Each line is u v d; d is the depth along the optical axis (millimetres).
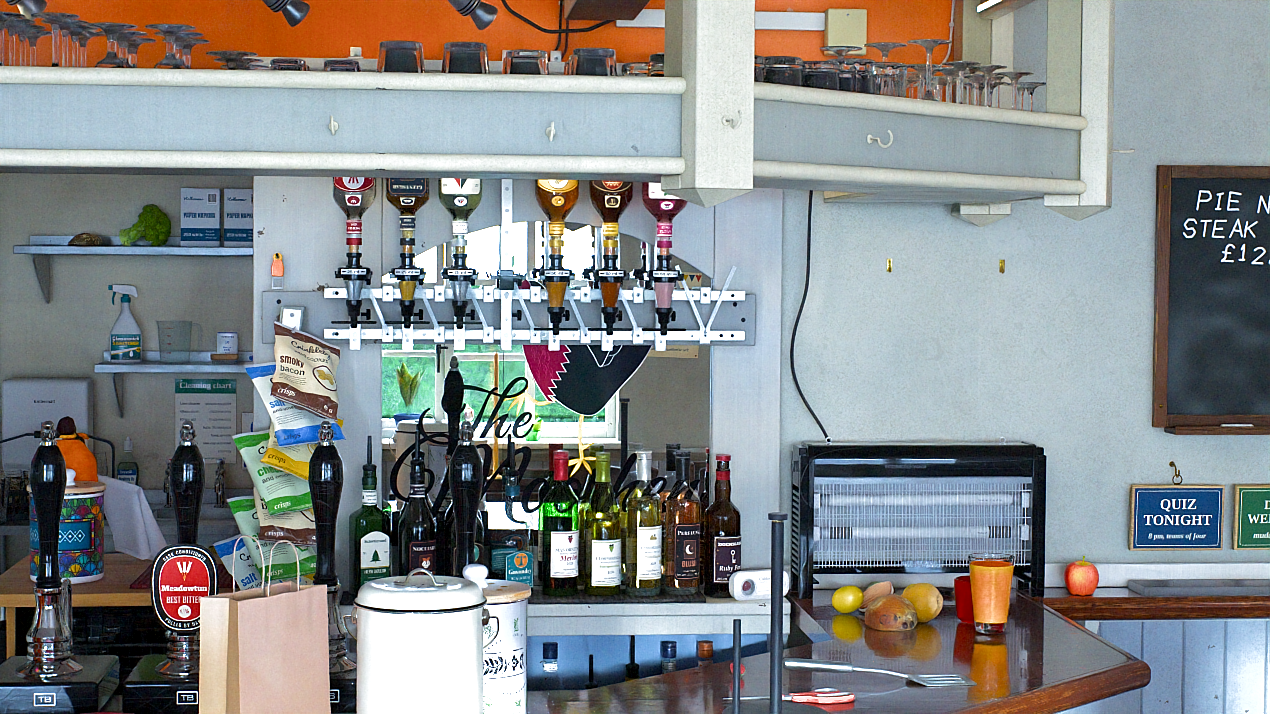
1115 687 3695
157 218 7151
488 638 3135
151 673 3330
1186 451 4669
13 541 7373
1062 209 3775
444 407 4496
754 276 4525
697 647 4569
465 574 3193
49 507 3314
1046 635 4044
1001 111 3538
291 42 4442
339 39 4452
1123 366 4647
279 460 4215
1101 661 3785
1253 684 4708
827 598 4464
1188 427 4590
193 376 7409
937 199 4270
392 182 4257
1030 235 4614
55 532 3327
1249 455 4684
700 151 2968
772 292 4530
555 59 4399
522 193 4471
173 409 7407
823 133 3204
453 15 4473
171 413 7407
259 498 4264
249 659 2941
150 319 7387
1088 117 3745
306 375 4262
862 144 3278
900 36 4568
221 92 2945
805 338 4576
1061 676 3645
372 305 4428
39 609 3323
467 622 2966
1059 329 4630
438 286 4412
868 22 4560
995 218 4521
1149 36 4621
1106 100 3734
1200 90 4638
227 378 7421
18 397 7227
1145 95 4626
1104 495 4656
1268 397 4674
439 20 4470
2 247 7327
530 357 4510
